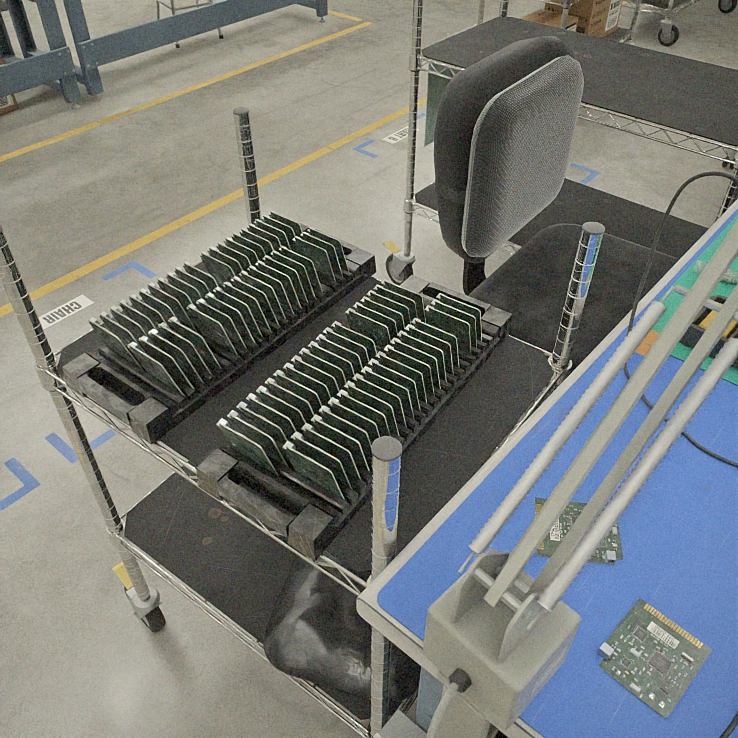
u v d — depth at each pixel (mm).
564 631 511
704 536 681
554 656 512
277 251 1094
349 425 780
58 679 1454
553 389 995
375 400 810
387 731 772
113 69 3997
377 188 2972
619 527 689
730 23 4560
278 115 3524
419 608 627
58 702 1420
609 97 1678
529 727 555
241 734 1374
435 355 884
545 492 721
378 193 2940
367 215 2810
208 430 896
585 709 563
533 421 796
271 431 802
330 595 1109
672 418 476
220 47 4260
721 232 1081
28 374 2133
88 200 2906
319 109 3576
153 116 3520
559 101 1255
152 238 2690
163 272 2525
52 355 986
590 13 3517
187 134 3366
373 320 910
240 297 974
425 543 677
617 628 611
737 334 852
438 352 874
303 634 1066
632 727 553
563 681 579
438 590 640
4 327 2299
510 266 1482
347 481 780
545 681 544
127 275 2512
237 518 1275
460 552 669
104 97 3700
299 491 787
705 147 3244
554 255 1515
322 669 1048
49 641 1514
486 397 937
